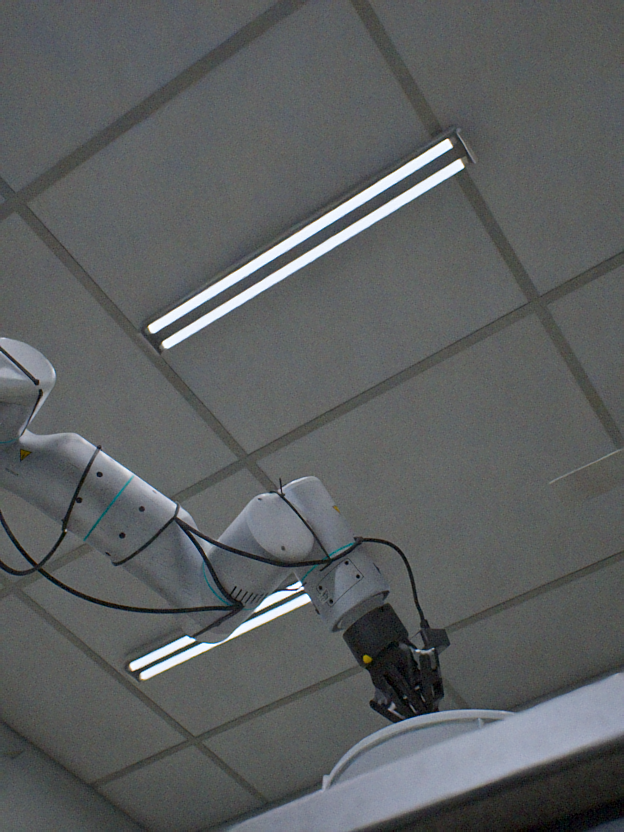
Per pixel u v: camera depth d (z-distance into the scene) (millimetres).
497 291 2551
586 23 2152
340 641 3373
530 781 312
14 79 2233
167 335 2587
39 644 3388
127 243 2476
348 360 2683
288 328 2623
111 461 1014
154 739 3705
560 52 2189
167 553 979
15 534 3080
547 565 3147
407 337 2637
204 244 2476
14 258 2504
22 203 2409
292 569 971
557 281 2532
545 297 2556
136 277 2534
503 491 2962
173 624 3326
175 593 990
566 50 2186
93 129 2301
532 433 2829
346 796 346
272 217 2430
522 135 2302
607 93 2242
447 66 2208
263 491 2969
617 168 2349
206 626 1001
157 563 976
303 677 3488
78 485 965
